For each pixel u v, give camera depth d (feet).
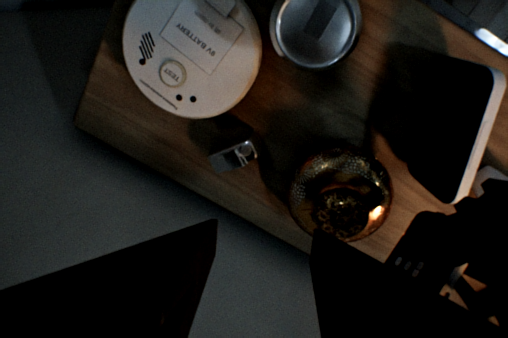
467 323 0.174
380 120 1.315
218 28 1.129
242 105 1.360
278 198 1.490
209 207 1.615
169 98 1.247
